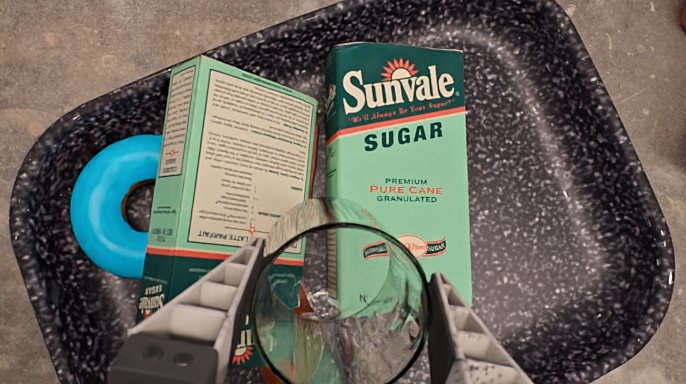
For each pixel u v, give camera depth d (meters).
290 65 0.378
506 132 0.395
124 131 0.363
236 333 0.163
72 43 0.381
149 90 0.343
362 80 0.341
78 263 0.355
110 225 0.334
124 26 0.385
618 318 0.366
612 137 0.363
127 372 0.128
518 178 0.392
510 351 0.374
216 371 0.141
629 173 0.361
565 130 0.389
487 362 0.157
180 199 0.285
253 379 0.364
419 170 0.340
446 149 0.348
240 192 0.307
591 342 0.363
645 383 0.385
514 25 0.390
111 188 0.336
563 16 0.365
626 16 0.414
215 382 0.143
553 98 0.390
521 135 0.396
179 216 0.284
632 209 0.367
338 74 0.338
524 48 0.394
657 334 0.390
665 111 0.408
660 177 0.402
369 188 0.332
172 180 0.295
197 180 0.291
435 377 0.173
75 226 0.334
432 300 0.196
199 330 0.156
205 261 0.293
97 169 0.334
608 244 0.385
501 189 0.390
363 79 0.341
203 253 0.292
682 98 0.410
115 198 0.339
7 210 0.366
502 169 0.392
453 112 0.353
